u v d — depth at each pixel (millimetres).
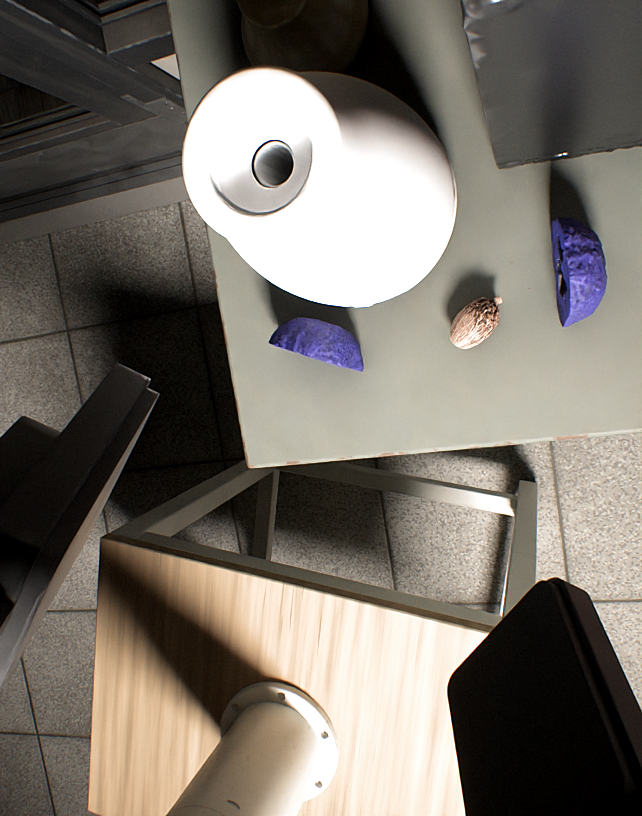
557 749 89
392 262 328
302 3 359
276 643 660
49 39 694
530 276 394
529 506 965
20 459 79
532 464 1112
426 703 621
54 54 728
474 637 597
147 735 726
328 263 300
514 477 1124
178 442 1312
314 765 632
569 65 227
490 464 1133
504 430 411
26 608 65
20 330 1388
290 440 456
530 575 725
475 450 1138
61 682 1494
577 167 378
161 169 1233
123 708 730
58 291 1346
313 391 445
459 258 405
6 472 77
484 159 392
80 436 76
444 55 390
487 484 1140
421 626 611
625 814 77
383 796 649
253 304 449
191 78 440
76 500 69
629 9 187
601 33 202
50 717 1519
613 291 381
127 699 727
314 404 447
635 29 202
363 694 639
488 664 111
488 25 187
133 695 724
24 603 65
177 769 720
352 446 443
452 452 1150
